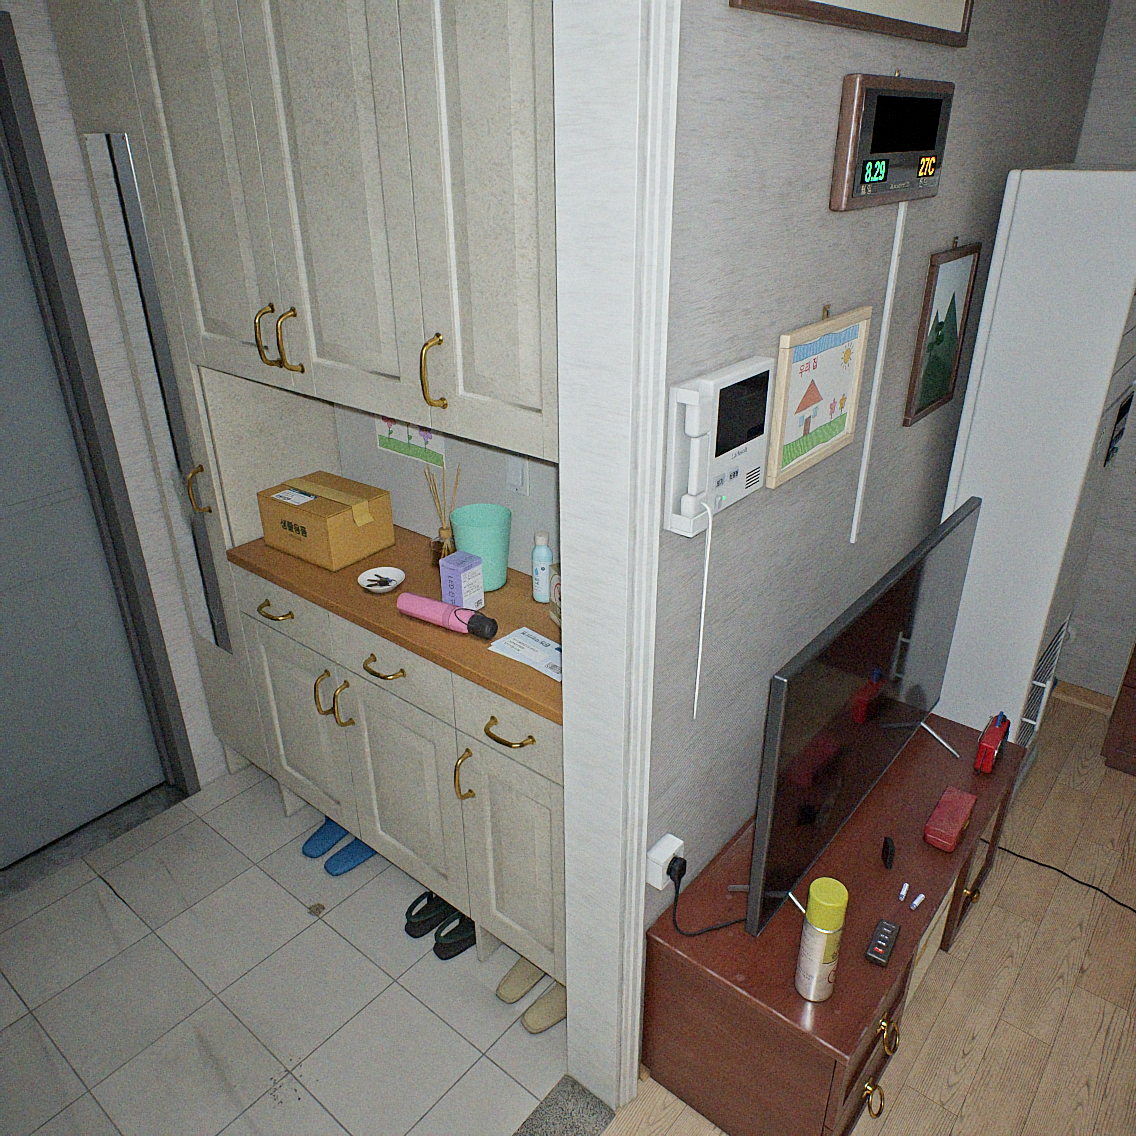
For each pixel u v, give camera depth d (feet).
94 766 8.502
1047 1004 6.767
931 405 6.992
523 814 5.919
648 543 4.216
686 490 4.371
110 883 7.956
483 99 4.080
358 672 6.674
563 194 3.696
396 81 4.377
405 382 5.138
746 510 5.065
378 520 7.180
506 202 4.203
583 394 4.004
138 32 5.628
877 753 6.287
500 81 3.984
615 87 3.372
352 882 7.939
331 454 7.895
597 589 4.384
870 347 5.828
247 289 5.857
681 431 4.178
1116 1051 6.418
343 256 5.108
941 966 7.084
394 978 7.032
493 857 6.402
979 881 7.422
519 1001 6.835
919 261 6.082
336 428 7.858
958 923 7.051
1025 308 6.599
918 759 7.061
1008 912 7.565
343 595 6.590
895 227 5.595
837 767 5.592
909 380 6.599
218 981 7.023
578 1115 6.022
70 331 6.922
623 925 5.311
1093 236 6.172
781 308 4.710
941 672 7.178
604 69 3.376
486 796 6.154
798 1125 5.296
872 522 6.852
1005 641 7.582
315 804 8.021
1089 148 8.411
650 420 3.940
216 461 7.090
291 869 8.087
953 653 7.926
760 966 5.327
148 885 7.931
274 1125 5.997
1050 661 8.374
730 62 3.740
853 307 5.436
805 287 4.859
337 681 6.943
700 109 3.669
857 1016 5.020
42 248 6.725
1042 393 6.725
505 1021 6.682
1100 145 8.349
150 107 5.835
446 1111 6.071
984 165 6.564
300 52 4.749
